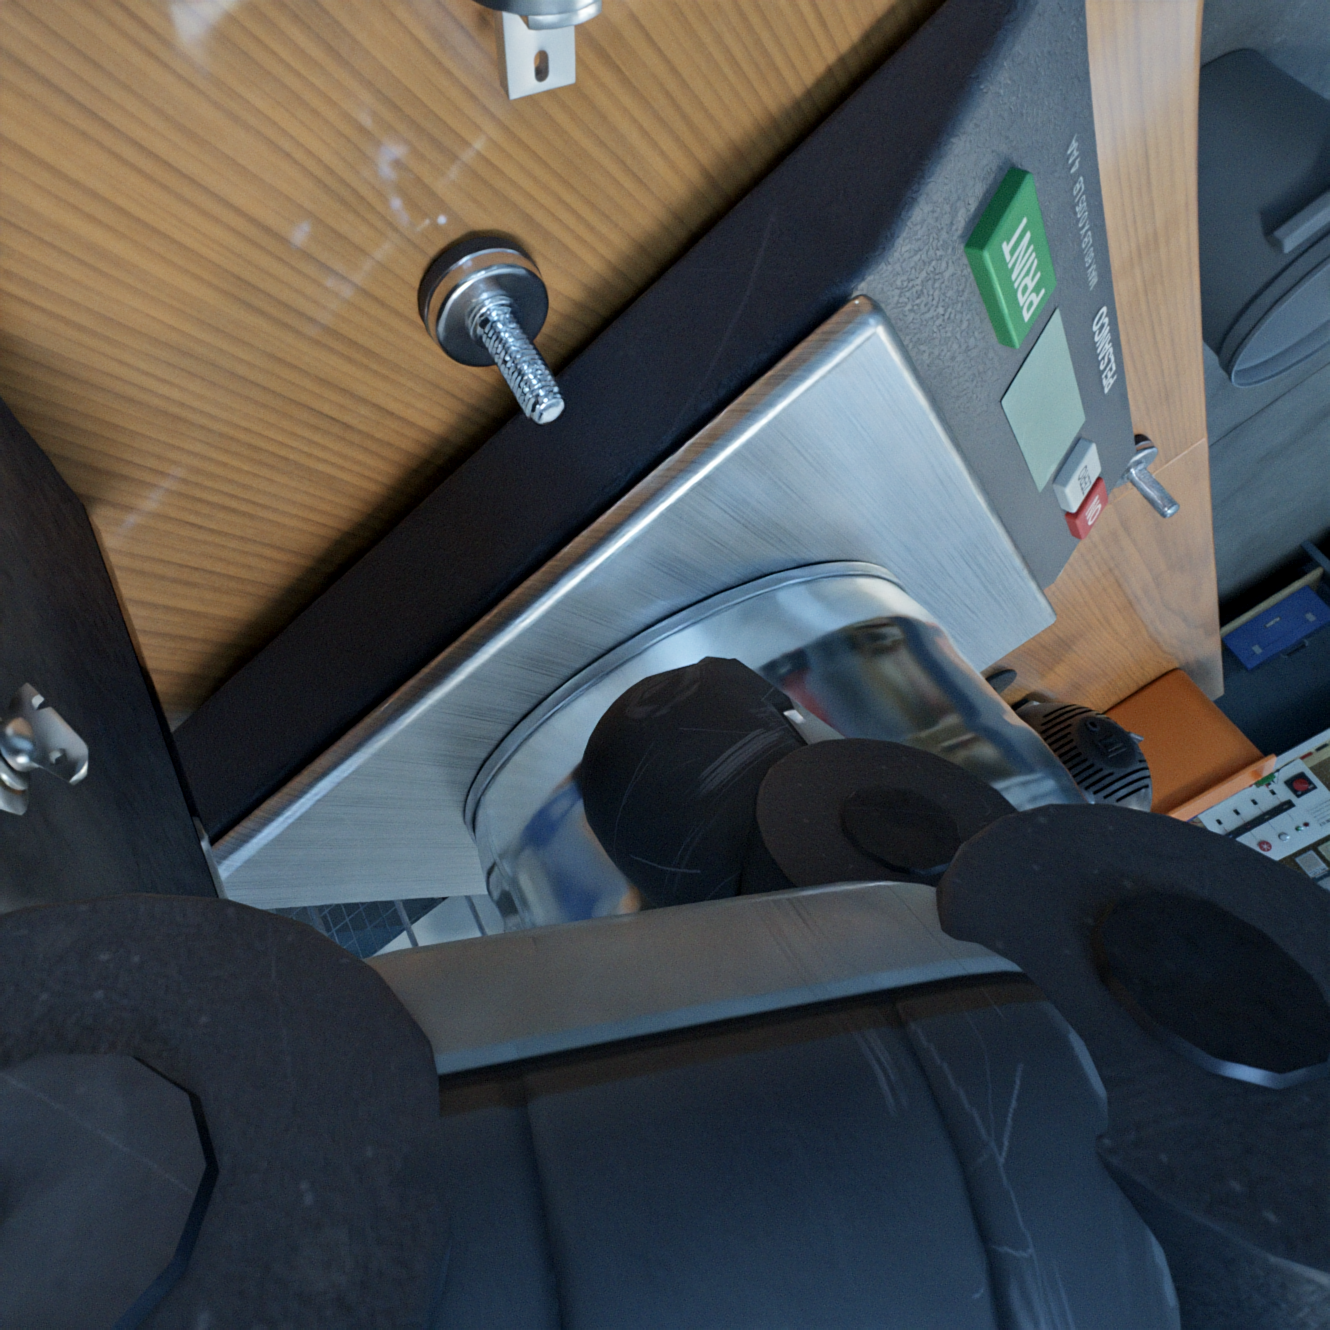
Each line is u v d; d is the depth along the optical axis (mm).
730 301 221
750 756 94
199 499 235
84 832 126
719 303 222
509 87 170
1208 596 867
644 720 99
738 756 94
